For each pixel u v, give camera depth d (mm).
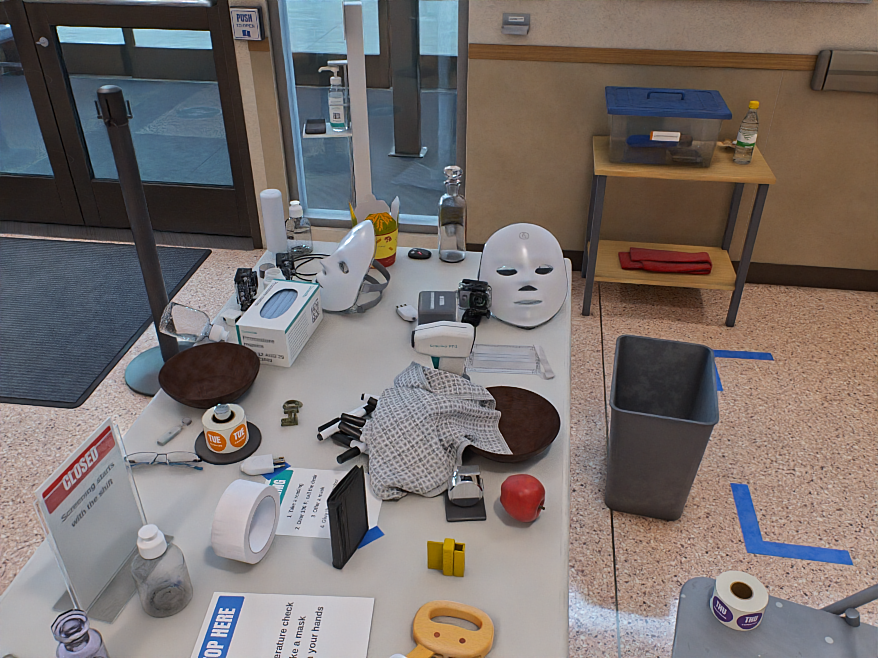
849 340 2874
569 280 1749
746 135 2666
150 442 1266
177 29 3139
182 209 3589
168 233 3661
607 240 3202
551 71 2907
